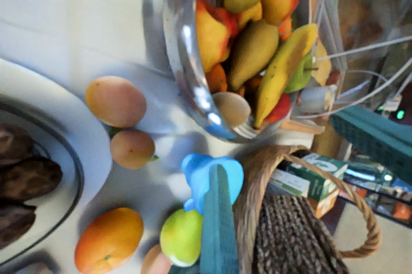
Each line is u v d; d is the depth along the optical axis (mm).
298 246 165
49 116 109
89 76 127
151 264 185
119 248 135
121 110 107
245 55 149
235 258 70
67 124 115
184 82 109
